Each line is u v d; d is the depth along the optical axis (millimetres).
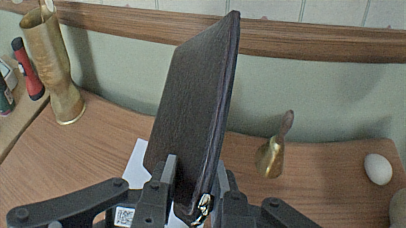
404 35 161
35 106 524
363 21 204
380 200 134
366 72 219
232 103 372
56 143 383
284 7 265
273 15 278
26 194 283
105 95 547
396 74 185
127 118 429
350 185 180
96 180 315
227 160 310
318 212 179
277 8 271
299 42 258
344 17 220
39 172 324
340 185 190
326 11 234
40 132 407
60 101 408
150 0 365
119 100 526
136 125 411
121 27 401
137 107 504
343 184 188
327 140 298
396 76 186
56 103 410
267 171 260
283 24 269
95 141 386
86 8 435
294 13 260
